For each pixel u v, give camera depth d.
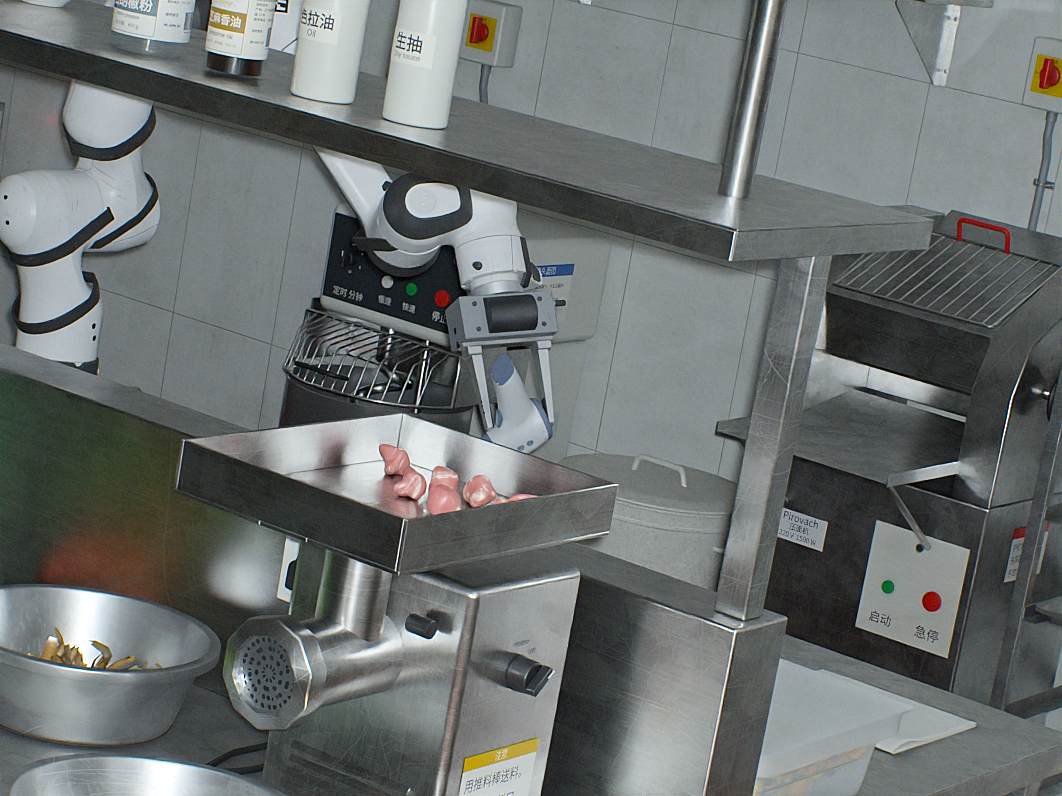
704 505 5.790
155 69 3.070
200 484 2.704
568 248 6.151
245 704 2.698
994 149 5.808
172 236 7.010
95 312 4.056
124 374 7.124
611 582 2.963
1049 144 5.708
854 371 5.684
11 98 7.272
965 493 5.335
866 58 5.952
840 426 5.486
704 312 6.203
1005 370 5.294
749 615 2.913
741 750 2.945
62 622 3.196
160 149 7.013
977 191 5.834
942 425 5.542
